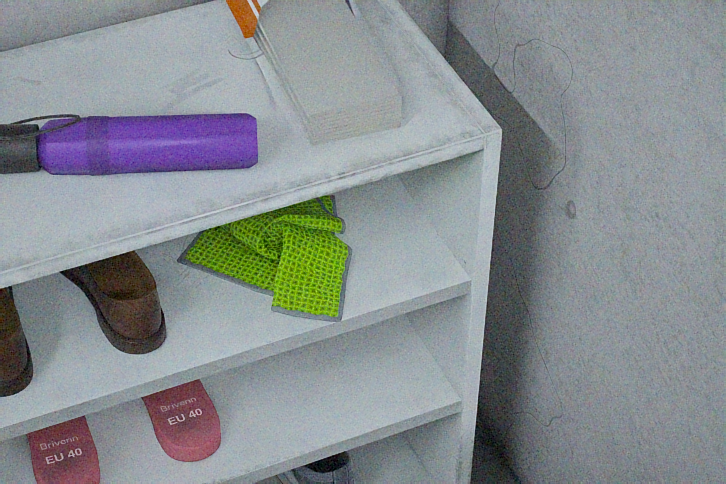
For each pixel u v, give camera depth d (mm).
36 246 1448
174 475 1741
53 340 1629
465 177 1642
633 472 1757
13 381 1561
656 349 1633
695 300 1536
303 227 1715
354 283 1694
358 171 1529
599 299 1717
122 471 1743
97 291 1610
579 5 1584
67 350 1620
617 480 1798
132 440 1774
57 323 1646
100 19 1680
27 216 1476
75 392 1581
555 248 1780
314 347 1876
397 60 1650
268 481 1979
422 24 1867
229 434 1782
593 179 1656
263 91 1611
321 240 1703
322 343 1881
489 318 2004
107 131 1485
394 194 1794
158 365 1608
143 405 1810
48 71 1628
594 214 1675
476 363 1786
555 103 1686
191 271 1702
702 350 1550
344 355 1868
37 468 1712
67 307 1662
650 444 1702
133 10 1690
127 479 1736
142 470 1745
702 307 1528
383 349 1876
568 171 1702
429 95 1611
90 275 1620
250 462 1755
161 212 1483
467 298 1725
